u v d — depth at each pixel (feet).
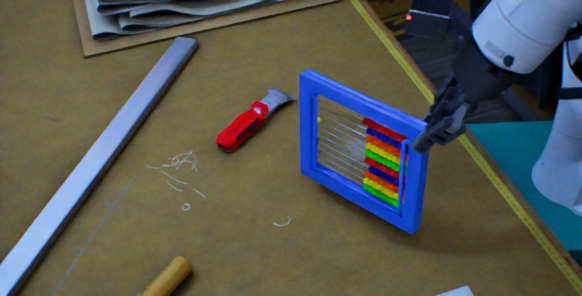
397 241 3.759
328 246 3.760
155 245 3.822
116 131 4.350
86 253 3.810
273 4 5.241
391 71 4.693
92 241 3.862
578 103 4.247
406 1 9.879
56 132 4.460
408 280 3.592
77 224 3.948
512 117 8.248
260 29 5.076
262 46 4.942
